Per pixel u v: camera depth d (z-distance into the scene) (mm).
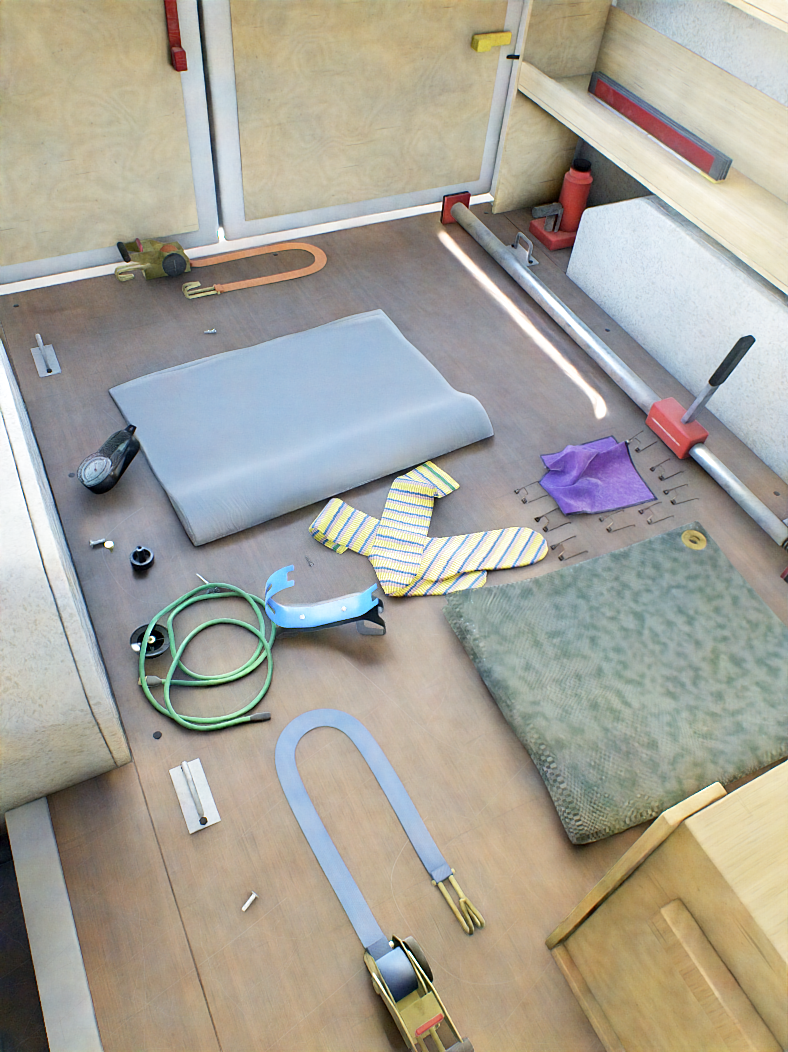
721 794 638
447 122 1867
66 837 983
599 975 860
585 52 1813
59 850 973
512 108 1835
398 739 1097
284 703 1119
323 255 1851
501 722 1124
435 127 1862
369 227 1948
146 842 986
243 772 1052
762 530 1395
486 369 1627
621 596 1277
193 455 1405
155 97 1544
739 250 1390
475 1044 874
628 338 1730
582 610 1255
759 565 1343
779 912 583
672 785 1055
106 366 1551
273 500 1320
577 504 1386
